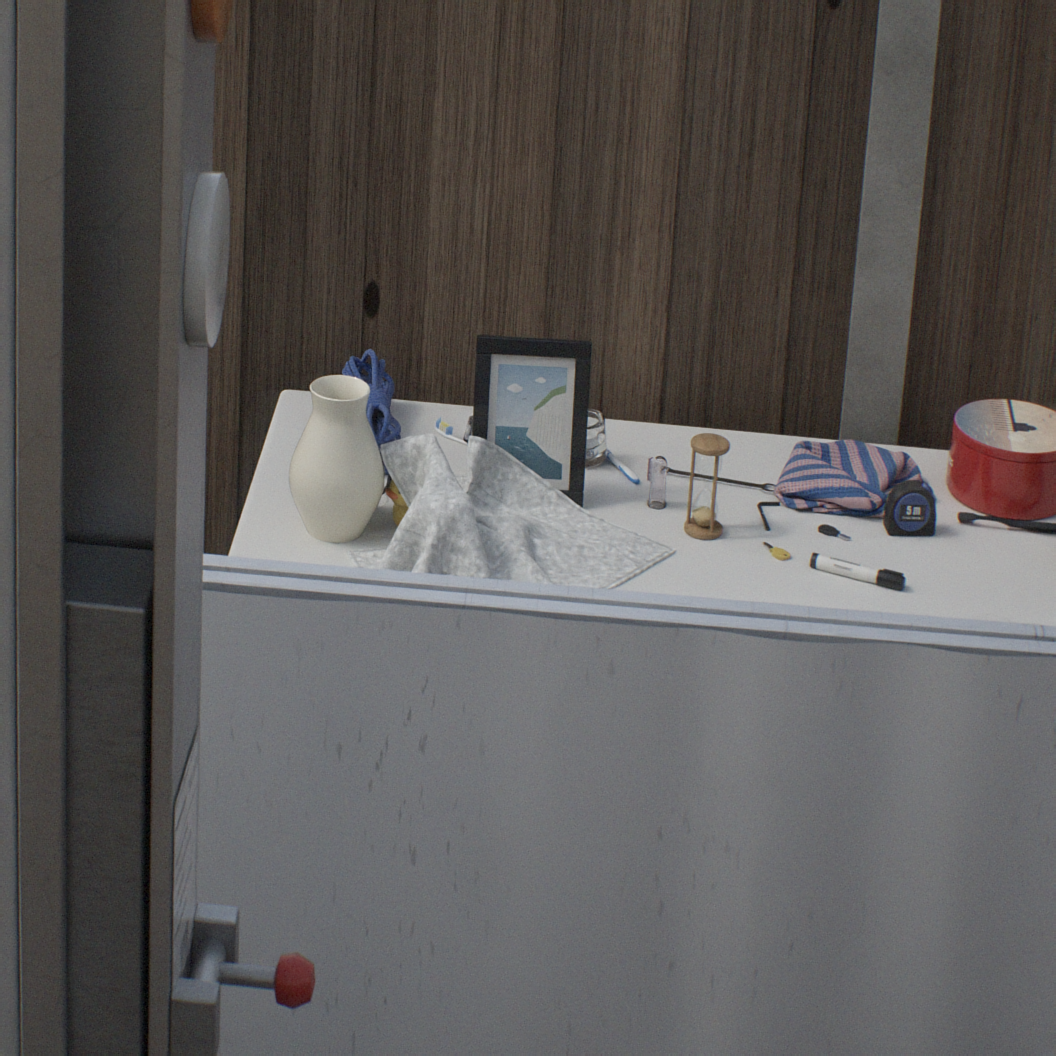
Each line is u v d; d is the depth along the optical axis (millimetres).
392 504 4377
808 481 4432
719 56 4570
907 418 4735
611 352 4748
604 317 4729
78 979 1754
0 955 1743
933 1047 2262
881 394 4693
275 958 2278
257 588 2195
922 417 4732
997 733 2171
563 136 4638
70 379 1710
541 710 2194
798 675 2164
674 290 4704
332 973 2282
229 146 4696
